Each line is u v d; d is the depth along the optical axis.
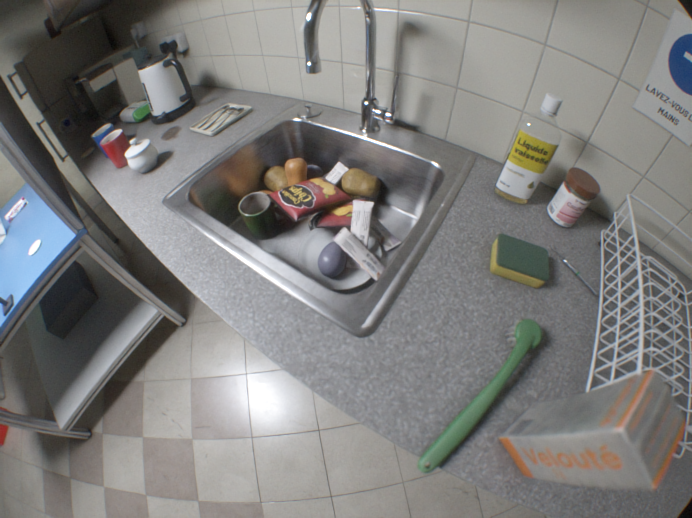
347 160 0.700
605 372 0.286
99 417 1.014
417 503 0.829
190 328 1.321
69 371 0.932
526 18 0.303
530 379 0.303
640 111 0.270
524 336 0.303
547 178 0.506
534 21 0.298
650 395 0.108
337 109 0.717
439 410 0.296
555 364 0.308
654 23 0.152
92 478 0.813
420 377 0.322
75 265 1.174
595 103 0.328
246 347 1.260
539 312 0.356
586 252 0.410
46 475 0.747
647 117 0.267
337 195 0.627
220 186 0.629
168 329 1.318
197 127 0.723
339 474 0.926
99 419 1.008
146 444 0.966
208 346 1.265
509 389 0.300
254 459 0.965
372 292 0.392
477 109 0.504
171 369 1.193
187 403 1.099
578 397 0.196
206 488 0.874
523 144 0.388
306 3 0.503
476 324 0.356
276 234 0.685
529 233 0.441
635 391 0.120
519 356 0.288
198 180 0.570
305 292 0.396
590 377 0.268
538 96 0.398
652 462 0.080
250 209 0.667
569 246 0.420
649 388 0.111
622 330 0.288
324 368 0.337
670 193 0.305
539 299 0.368
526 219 0.461
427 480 0.883
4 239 0.708
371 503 0.846
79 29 0.834
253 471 0.933
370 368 0.334
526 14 0.297
